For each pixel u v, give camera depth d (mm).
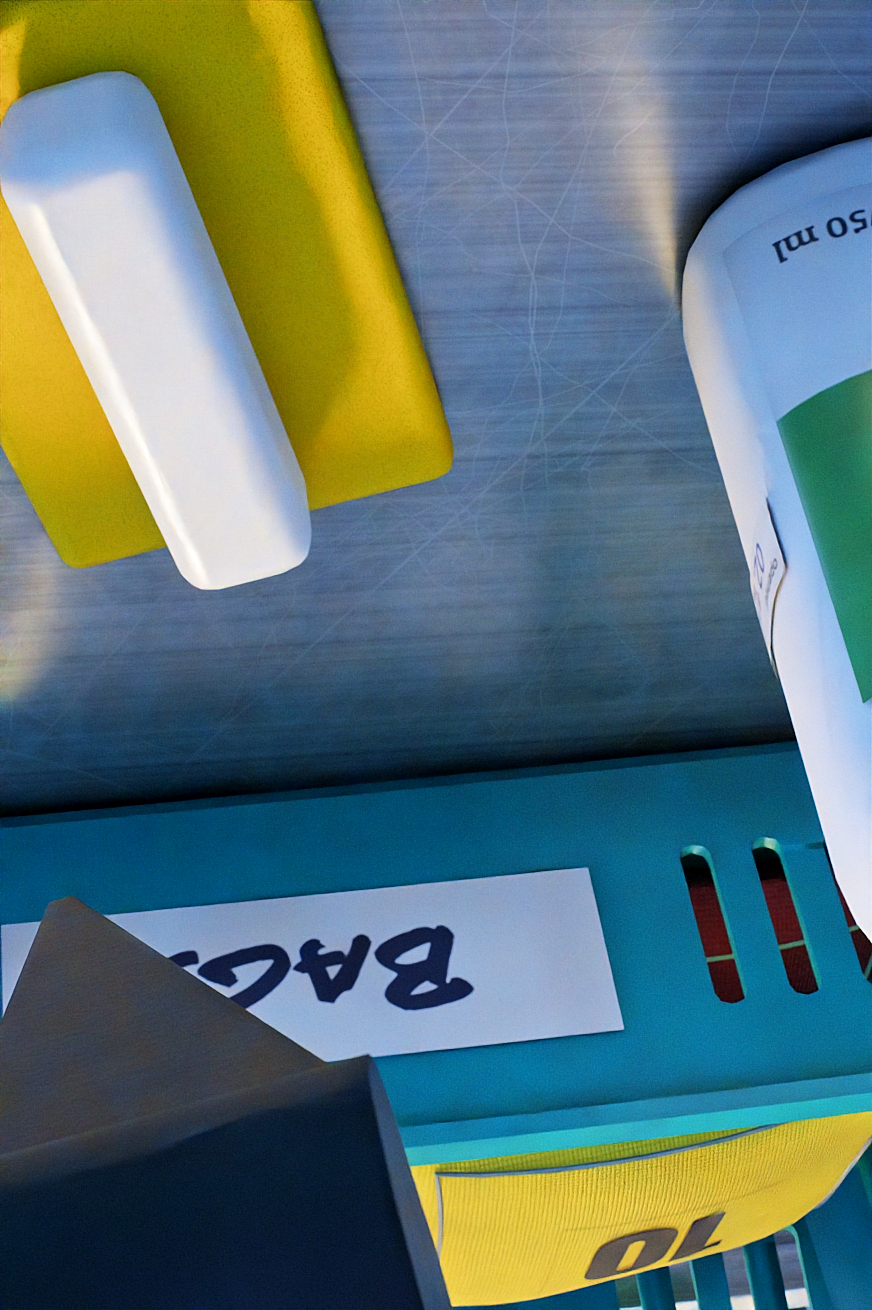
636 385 397
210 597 423
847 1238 591
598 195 363
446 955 436
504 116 349
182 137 329
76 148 305
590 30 339
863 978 435
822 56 348
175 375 334
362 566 423
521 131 352
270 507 358
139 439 343
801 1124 479
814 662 316
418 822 460
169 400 337
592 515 420
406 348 367
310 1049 422
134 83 313
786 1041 425
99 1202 70
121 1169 71
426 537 419
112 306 322
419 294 374
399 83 342
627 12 337
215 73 321
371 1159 69
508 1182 468
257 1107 73
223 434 344
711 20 340
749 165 363
